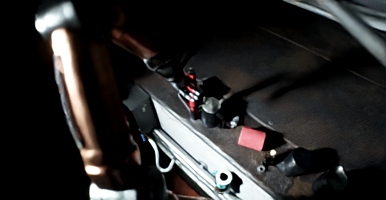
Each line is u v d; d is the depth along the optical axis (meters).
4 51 1.379
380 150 0.774
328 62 1.144
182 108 1.037
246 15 1.529
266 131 0.916
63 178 1.596
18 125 1.994
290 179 0.766
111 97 0.313
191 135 1.000
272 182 0.768
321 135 0.852
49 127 1.834
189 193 1.474
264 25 1.428
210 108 0.985
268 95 1.022
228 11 1.583
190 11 1.622
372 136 0.818
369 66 1.099
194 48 0.609
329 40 1.281
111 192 0.322
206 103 0.945
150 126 1.263
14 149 1.804
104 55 0.311
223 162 0.901
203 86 1.119
